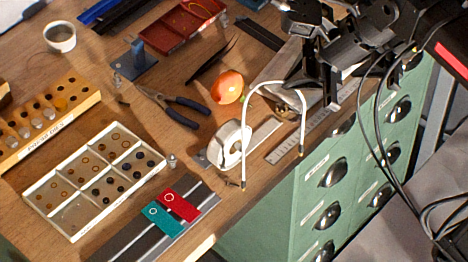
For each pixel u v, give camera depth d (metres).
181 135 1.536
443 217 1.386
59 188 1.464
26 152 1.497
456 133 1.488
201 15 1.713
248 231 2.133
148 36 1.679
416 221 1.381
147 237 1.406
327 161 1.914
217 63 1.640
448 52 0.995
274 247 2.084
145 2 1.722
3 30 1.684
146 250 1.391
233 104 1.579
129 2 1.722
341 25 1.127
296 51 1.647
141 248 1.393
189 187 1.465
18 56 1.651
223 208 1.443
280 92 1.578
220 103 1.555
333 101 1.120
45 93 1.556
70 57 1.649
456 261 1.193
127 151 1.498
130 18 1.708
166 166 1.495
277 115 1.559
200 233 1.414
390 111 2.052
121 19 1.694
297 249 2.088
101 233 1.414
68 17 1.714
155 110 1.571
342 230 2.290
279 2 1.091
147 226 1.410
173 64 1.638
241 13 1.721
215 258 2.416
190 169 1.491
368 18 1.070
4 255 1.338
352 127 1.923
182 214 1.422
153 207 1.431
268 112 1.567
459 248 1.181
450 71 1.008
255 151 1.514
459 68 0.993
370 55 1.446
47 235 1.412
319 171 1.910
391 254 1.345
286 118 1.557
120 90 1.599
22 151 1.487
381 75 1.415
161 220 1.415
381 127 2.072
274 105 1.577
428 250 1.349
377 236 1.364
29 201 1.433
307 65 1.153
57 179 1.475
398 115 2.055
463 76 0.995
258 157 1.506
